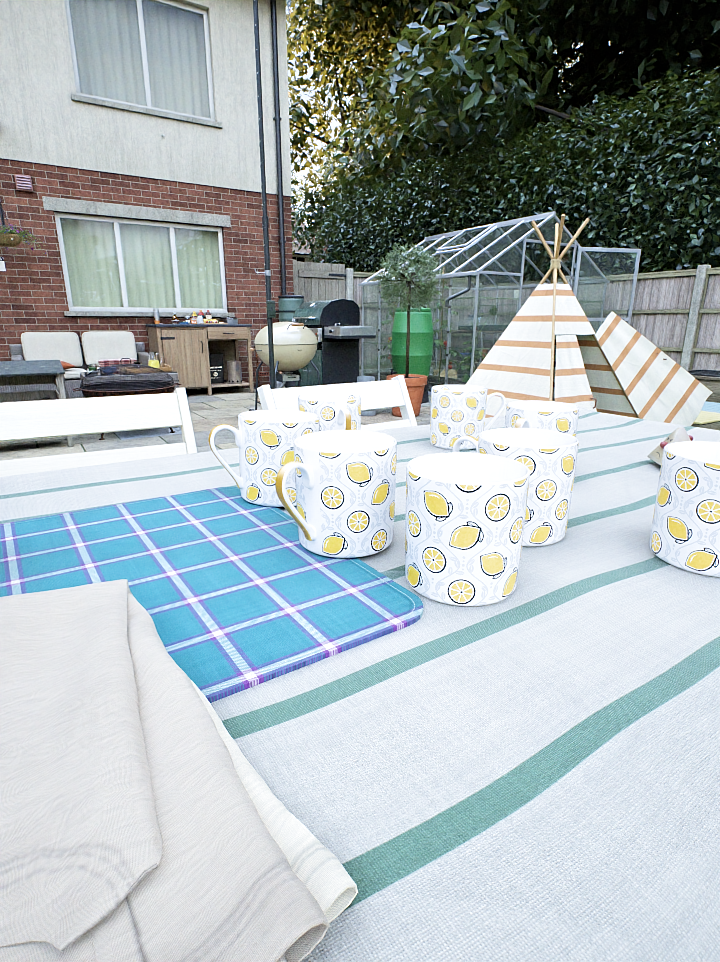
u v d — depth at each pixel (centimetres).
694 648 30.4
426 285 531.3
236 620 32.7
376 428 136.8
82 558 41.1
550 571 40.0
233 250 734.4
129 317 688.0
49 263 629.3
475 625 32.8
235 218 725.3
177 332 667.8
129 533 46.0
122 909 16.1
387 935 16.0
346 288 838.1
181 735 21.6
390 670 28.6
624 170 887.0
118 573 38.7
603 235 808.8
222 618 32.9
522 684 27.5
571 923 16.1
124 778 19.1
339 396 72.8
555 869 17.8
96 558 41.2
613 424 97.2
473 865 18.1
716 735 23.4
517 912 16.5
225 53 668.8
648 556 42.6
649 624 33.0
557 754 22.9
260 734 24.1
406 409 143.8
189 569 39.4
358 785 21.5
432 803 20.6
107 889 16.1
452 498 32.6
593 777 21.6
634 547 44.3
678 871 17.6
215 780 19.6
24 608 28.5
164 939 15.3
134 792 18.7
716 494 37.3
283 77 711.2
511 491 32.8
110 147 631.0
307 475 39.2
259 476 51.6
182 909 16.0
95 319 668.5
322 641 30.5
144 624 28.1
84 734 21.0
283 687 27.2
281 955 13.7
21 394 419.5
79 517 49.7
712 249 693.5
